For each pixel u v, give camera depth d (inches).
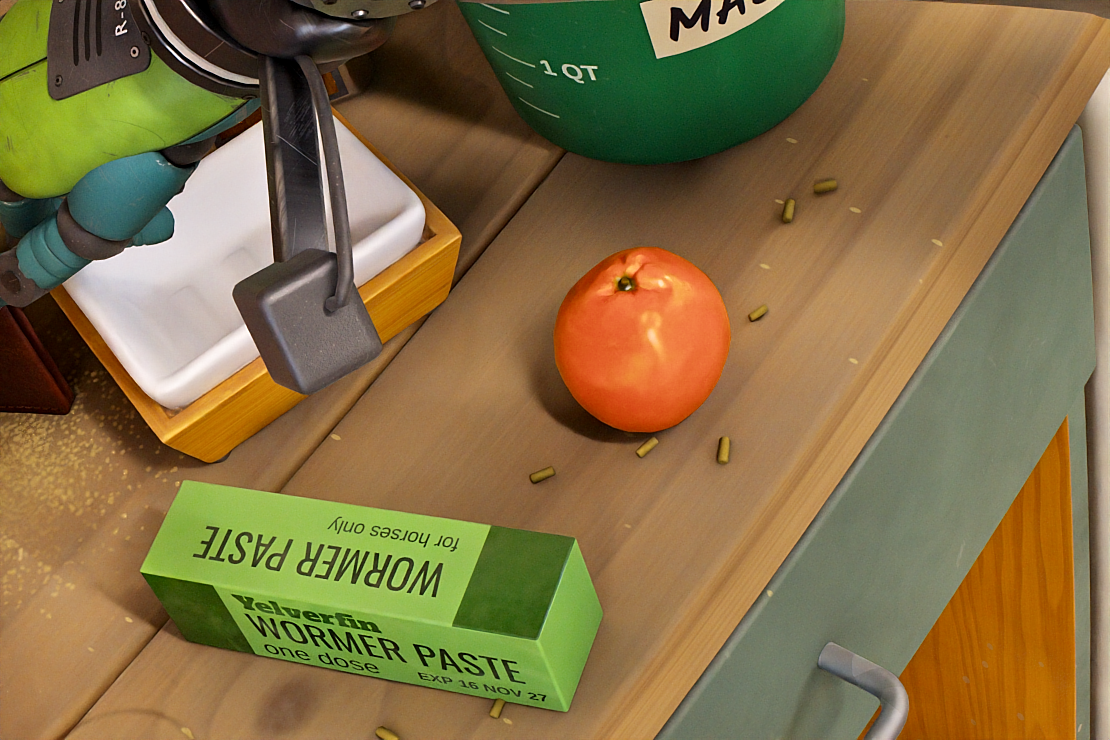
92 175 22.71
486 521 26.38
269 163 18.98
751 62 27.14
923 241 26.13
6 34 23.41
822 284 26.42
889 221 26.57
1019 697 42.70
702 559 24.66
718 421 25.81
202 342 29.06
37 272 24.34
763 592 25.88
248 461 28.65
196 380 27.53
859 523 27.04
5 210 24.34
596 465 26.20
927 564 29.42
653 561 24.95
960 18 28.22
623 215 28.61
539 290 28.40
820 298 26.30
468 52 31.98
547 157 29.93
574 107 28.41
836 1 27.89
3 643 28.39
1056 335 30.11
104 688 27.38
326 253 18.00
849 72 28.49
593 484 26.04
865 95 28.10
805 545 26.09
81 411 30.54
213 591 25.50
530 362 27.69
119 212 22.93
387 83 32.28
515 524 26.16
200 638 26.79
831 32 28.03
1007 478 30.64
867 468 26.59
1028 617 40.00
